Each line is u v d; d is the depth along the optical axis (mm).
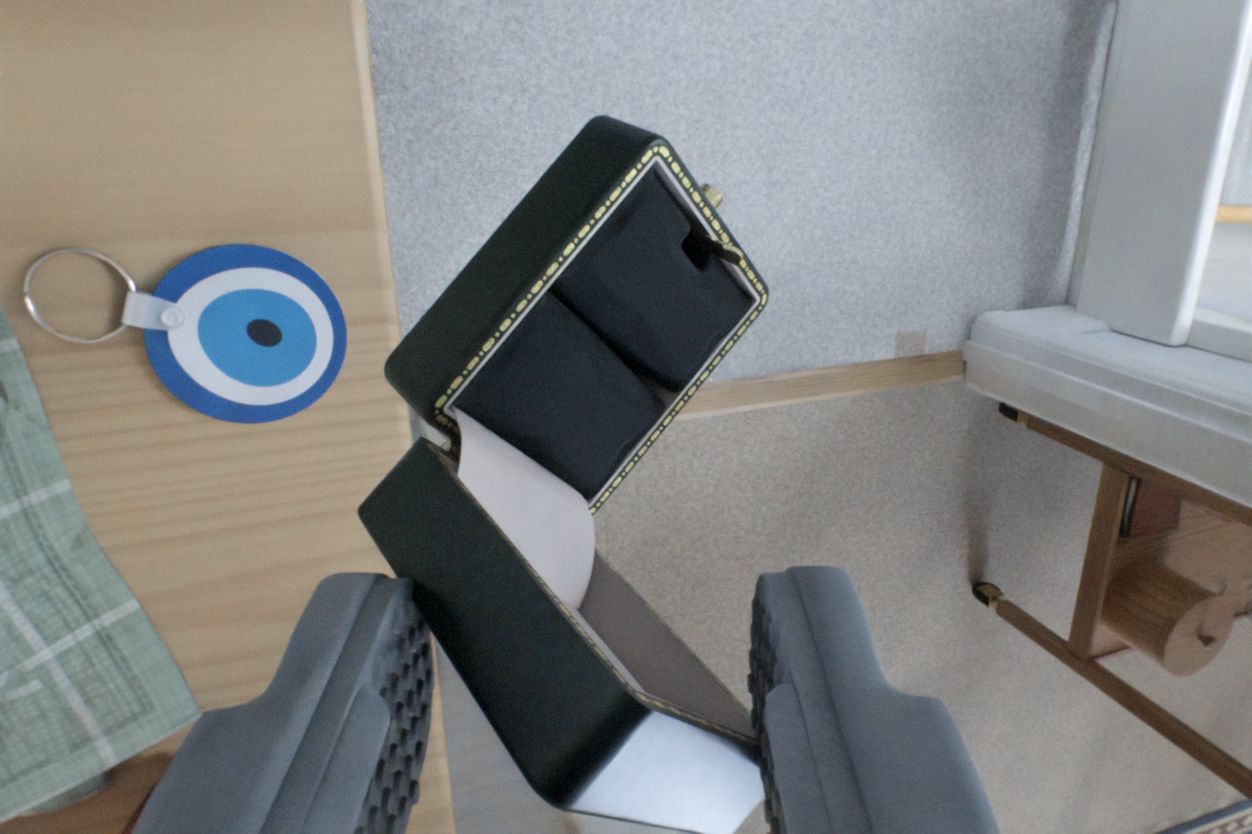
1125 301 1323
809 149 1196
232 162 247
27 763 271
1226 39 1130
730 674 1467
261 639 298
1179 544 1397
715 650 1436
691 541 1344
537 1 1004
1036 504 1610
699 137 1132
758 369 1285
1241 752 2205
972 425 1483
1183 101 1195
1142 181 1270
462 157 1030
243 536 284
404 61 973
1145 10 1230
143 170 240
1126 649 1433
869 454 1419
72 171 234
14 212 232
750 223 1200
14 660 259
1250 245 2146
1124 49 1269
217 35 236
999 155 1318
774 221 1213
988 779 1841
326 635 91
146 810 71
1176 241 1232
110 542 269
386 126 988
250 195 252
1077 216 1416
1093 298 1377
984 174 1319
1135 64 1256
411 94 987
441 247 1056
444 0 967
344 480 291
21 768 270
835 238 1259
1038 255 1412
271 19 239
